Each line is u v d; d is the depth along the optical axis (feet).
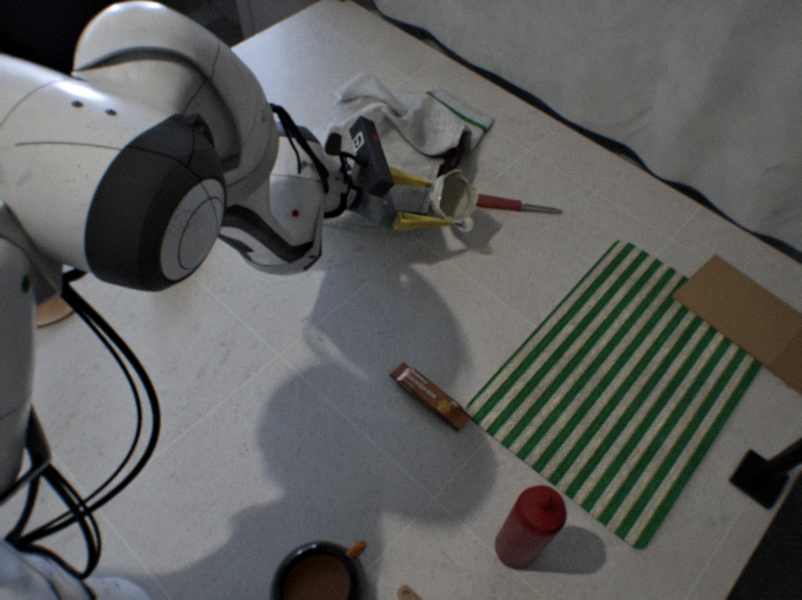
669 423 2.962
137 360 1.512
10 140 1.126
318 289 3.331
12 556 1.510
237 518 2.670
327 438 2.880
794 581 4.949
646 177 3.873
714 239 3.616
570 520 2.712
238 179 1.804
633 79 3.660
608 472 2.821
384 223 3.003
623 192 3.796
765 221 3.556
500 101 4.220
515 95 4.557
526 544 2.270
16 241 1.154
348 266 3.421
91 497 1.707
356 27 4.627
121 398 2.952
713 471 2.853
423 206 3.488
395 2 4.570
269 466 2.799
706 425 2.962
